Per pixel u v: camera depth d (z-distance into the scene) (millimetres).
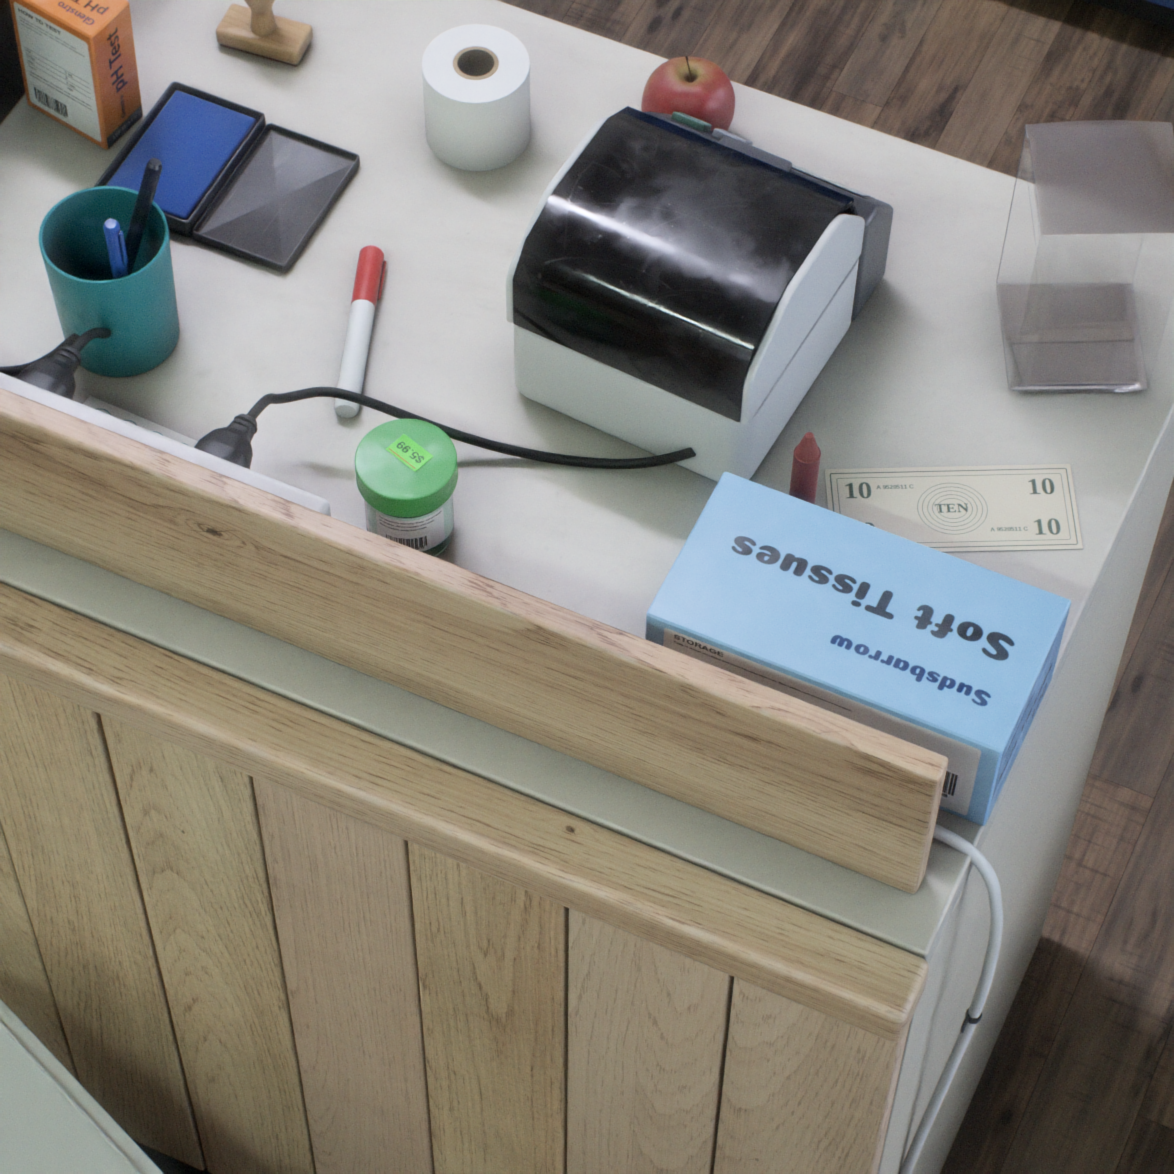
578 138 2050
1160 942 2721
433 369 1937
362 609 1743
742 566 1748
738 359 1780
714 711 1660
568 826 1746
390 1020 2066
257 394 1924
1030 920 2488
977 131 3276
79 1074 2426
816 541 1759
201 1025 2229
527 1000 1939
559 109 2065
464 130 2001
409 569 1690
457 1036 2034
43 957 2257
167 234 1869
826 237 1805
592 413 1890
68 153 2038
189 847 1987
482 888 1840
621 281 1797
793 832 1726
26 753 1980
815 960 1699
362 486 1798
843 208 1829
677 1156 2030
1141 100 3304
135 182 2005
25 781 2016
